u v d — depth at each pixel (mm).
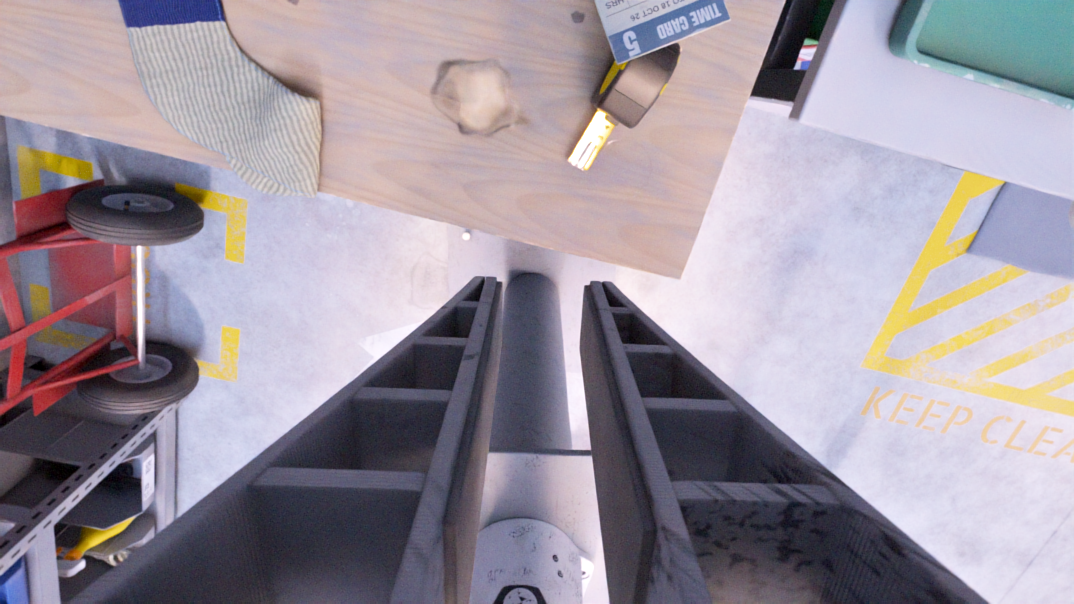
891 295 1533
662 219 525
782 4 457
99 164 1390
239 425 1683
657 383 72
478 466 60
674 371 71
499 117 489
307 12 458
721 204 1435
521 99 484
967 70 421
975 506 1814
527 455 658
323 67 473
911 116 471
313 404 1656
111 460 1340
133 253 1477
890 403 1664
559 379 1042
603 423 66
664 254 538
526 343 1115
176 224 1261
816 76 461
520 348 1098
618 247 535
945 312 1553
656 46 402
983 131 476
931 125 474
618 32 405
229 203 1428
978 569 1918
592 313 84
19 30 462
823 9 813
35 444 1431
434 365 71
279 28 462
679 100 485
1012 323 1566
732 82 479
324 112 487
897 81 461
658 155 502
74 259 1477
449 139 496
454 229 1444
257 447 1713
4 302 1122
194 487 1770
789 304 1542
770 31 465
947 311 1552
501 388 986
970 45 447
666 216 523
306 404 1656
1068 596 1969
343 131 493
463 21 461
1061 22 441
